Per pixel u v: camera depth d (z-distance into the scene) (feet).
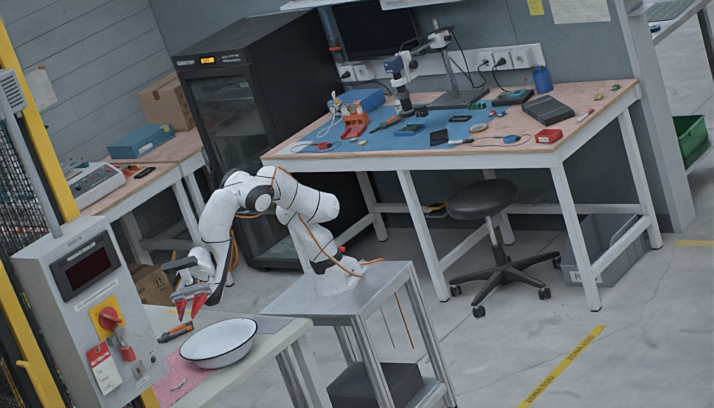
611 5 19.666
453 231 23.703
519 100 20.482
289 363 17.497
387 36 22.232
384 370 17.812
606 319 18.971
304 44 23.101
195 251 16.032
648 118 20.158
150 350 13.199
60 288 12.392
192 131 25.128
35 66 24.265
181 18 25.748
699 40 29.325
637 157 19.983
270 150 22.411
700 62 27.940
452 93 21.917
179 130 25.375
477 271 21.841
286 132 22.805
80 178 22.914
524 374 18.273
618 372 17.533
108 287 12.831
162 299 24.327
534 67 21.072
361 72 23.280
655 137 20.236
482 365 18.881
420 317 17.514
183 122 25.216
